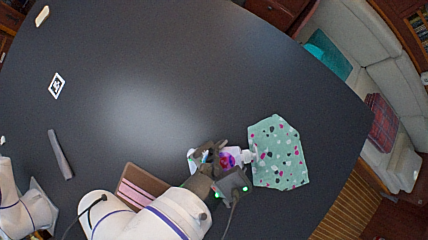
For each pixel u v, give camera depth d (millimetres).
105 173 455
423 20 279
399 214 904
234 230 445
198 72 470
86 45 477
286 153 454
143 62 472
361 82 922
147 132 461
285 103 465
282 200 450
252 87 467
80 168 456
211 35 476
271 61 471
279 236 443
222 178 226
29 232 288
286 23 802
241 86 467
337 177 452
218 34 476
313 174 453
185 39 475
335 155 456
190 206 203
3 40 872
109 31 479
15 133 462
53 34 483
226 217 448
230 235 444
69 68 474
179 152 458
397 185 858
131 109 465
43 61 477
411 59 523
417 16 330
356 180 1318
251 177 454
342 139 458
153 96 467
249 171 455
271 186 433
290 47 473
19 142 460
